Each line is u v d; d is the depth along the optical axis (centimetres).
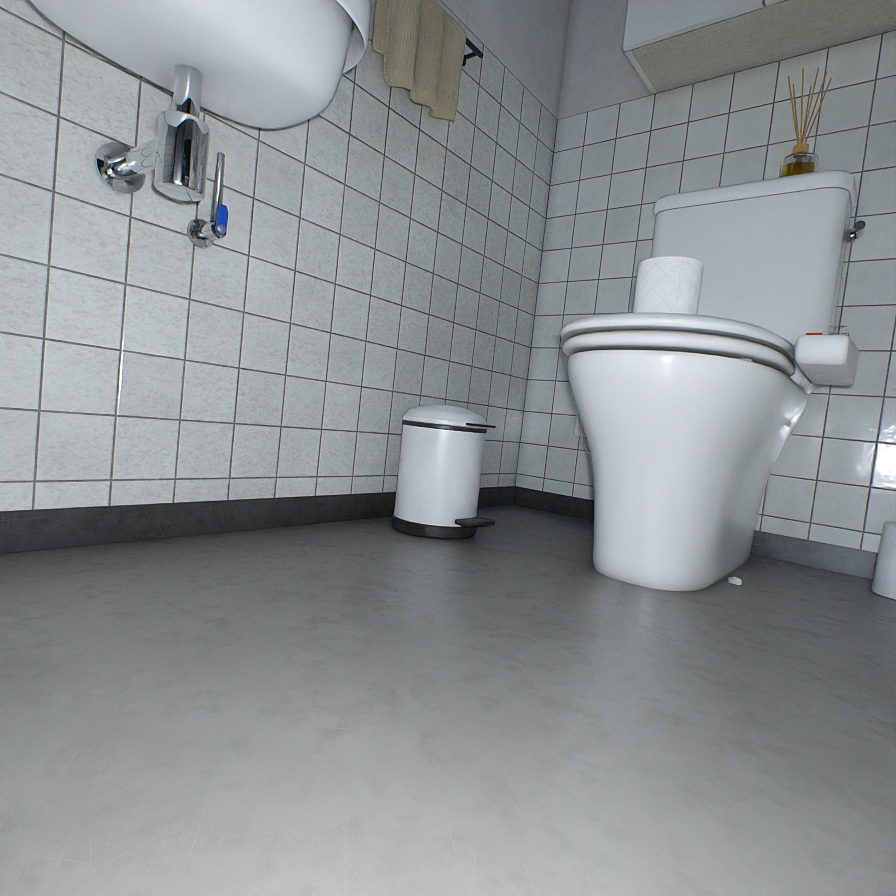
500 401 170.2
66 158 78.7
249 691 48.9
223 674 51.4
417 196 132.7
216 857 31.0
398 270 130.8
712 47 136.7
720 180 146.5
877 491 125.3
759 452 105.9
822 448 131.7
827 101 132.5
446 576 91.2
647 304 97.3
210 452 100.4
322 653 58.0
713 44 135.7
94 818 32.9
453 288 146.8
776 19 125.8
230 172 97.1
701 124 149.6
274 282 106.2
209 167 94.2
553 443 174.4
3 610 60.0
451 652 61.7
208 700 46.8
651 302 96.7
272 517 112.0
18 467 78.7
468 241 149.3
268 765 39.3
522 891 31.0
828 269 116.8
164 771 37.5
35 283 77.7
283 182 105.2
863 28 125.6
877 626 89.3
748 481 108.7
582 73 170.9
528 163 166.5
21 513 79.5
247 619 64.7
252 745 41.4
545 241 177.5
